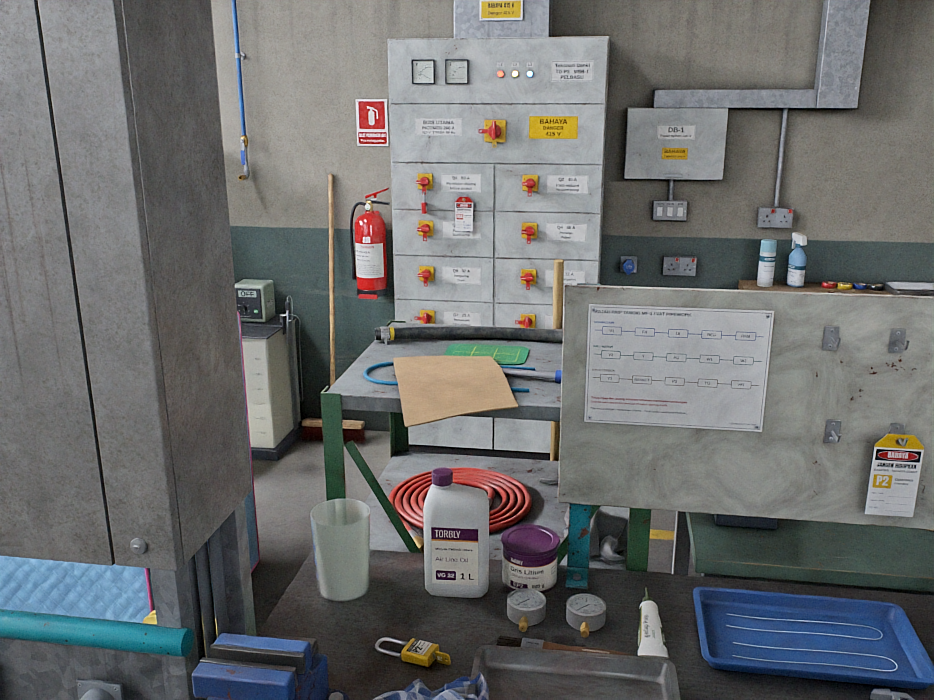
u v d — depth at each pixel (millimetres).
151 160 1130
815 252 3912
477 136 3628
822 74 3606
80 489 1238
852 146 3760
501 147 3626
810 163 3807
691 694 1284
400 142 3688
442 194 3723
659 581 1576
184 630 1287
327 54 4007
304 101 4088
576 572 1596
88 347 1169
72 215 1117
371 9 3918
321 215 4236
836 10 3529
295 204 4241
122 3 1049
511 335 1997
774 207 3885
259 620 2927
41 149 1097
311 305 4381
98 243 1122
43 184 1111
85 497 1241
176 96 1187
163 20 1144
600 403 1498
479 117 3605
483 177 3674
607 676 1319
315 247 4288
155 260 1152
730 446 1485
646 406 1486
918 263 3855
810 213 3867
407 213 3772
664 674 1308
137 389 1176
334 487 1714
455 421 4020
